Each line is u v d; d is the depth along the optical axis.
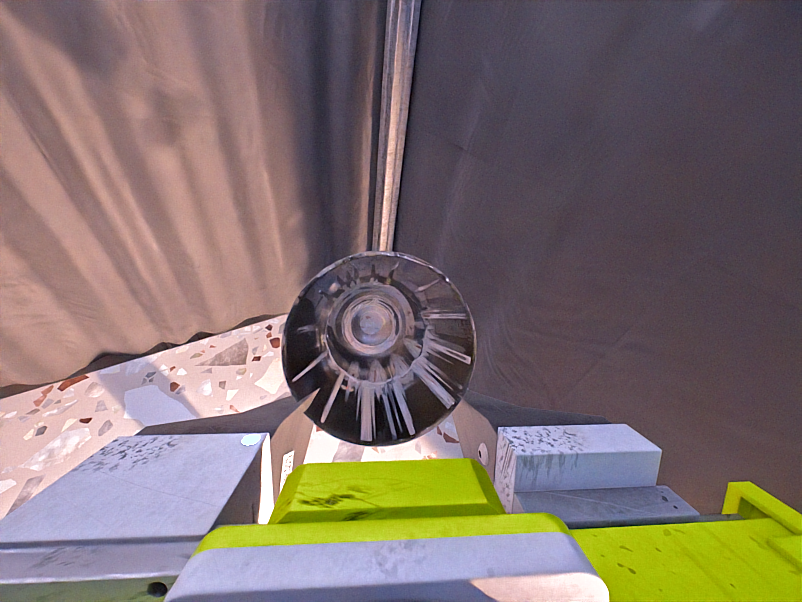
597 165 0.322
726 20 0.223
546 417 0.089
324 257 0.727
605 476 0.071
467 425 0.108
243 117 0.468
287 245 0.655
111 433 0.504
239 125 0.473
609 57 0.297
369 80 0.549
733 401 0.285
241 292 0.680
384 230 0.708
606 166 0.314
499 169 0.433
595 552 0.057
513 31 0.360
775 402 0.261
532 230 0.425
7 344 0.483
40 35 0.330
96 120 0.396
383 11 0.492
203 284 0.598
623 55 0.285
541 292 0.423
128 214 0.473
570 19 0.312
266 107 0.480
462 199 0.512
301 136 0.541
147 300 0.569
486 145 0.438
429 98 0.520
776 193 0.233
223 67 0.422
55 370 0.547
